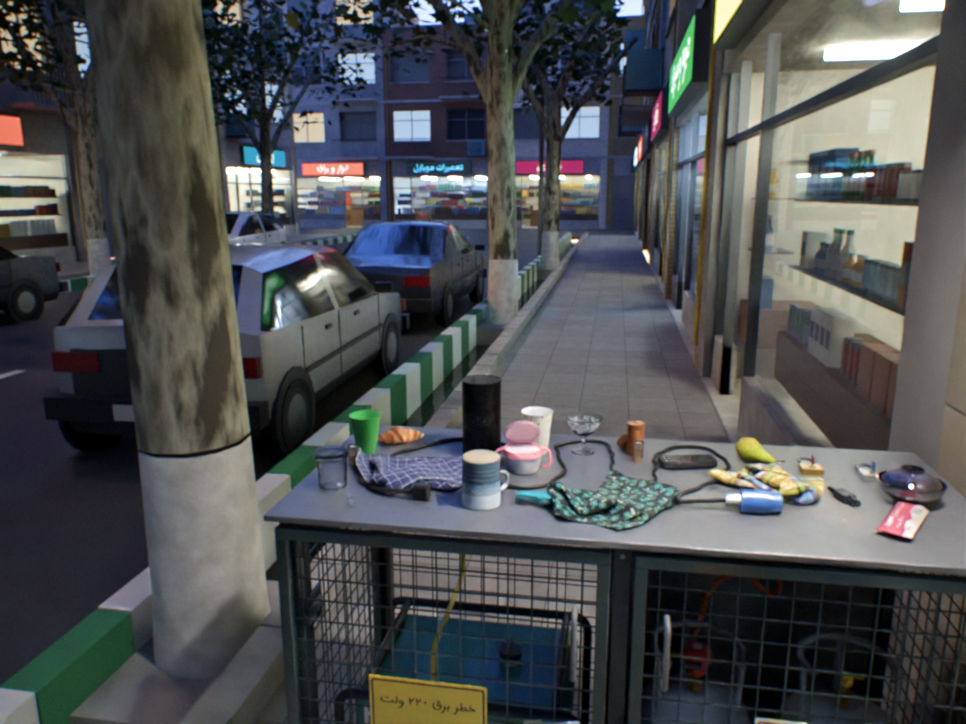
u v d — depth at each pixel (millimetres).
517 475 1783
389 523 1526
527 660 1920
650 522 1526
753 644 2111
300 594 1639
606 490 1638
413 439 2028
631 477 1768
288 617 1614
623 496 1620
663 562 1435
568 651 1961
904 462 1859
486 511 1582
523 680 1841
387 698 1611
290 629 1620
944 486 1601
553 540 1463
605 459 1888
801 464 1801
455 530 1496
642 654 1485
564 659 1888
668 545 1426
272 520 1566
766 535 1466
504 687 1815
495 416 1874
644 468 1825
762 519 1538
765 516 1552
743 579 2074
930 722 1926
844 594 2033
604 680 1513
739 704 1747
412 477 1686
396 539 1526
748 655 2121
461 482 1731
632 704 1514
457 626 2072
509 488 1705
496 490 1591
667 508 1587
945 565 1345
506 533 1479
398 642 1999
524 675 1860
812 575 1389
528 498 1605
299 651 1662
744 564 1411
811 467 1779
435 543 1513
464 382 1862
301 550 1636
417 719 1609
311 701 1723
